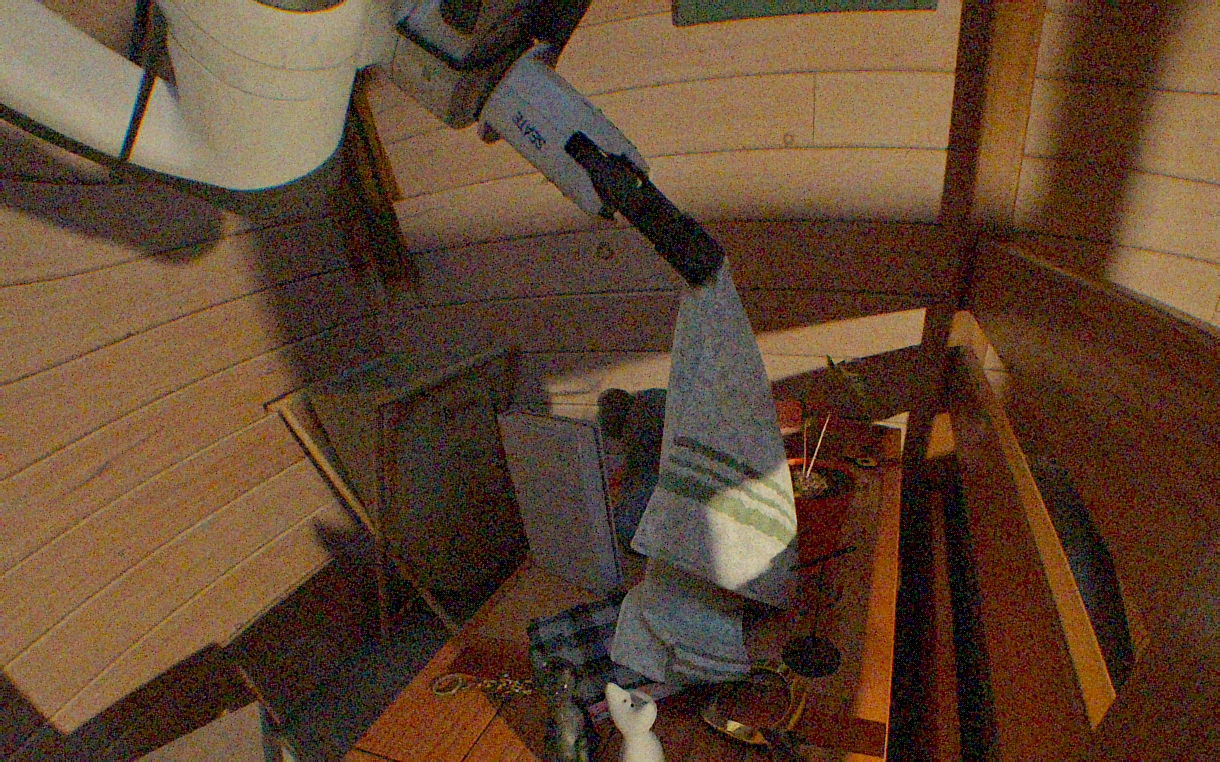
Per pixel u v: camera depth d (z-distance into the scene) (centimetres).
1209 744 13.0
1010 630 39.7
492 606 64.0
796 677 50.5
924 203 80.7
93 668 77.5
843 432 101.9
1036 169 72.0
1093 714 25.6
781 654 55.2
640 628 56.7
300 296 101.6
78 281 61.0
